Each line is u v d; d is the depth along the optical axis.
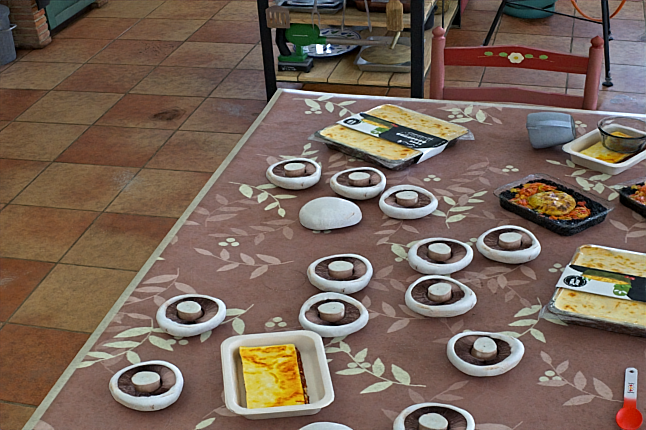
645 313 1.432
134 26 4.653
